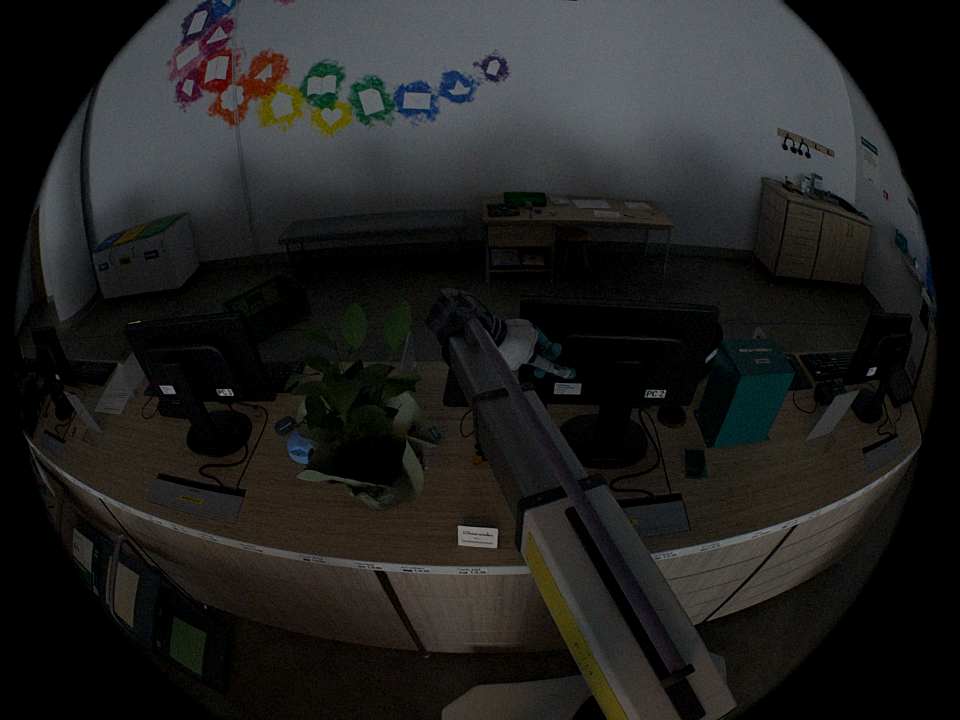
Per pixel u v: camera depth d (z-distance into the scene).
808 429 1.119
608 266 4.012
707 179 3.751
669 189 3.850
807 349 2.940
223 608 1.418
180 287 4.001
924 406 1.739
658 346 0.974
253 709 1.059
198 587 1.299
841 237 3.357
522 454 0.516
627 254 4.213
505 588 1.007
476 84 3.385
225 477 1.085
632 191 3.892
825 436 1.080
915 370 2.247
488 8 2.948
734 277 3.869
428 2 2.909
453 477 1.109
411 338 3.222
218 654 1.203
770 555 1.027
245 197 3.937
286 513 1.008
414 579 0.987
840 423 1.109
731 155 3.572
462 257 4.206
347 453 1.032
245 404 1.319
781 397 1.021
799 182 3.603
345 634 1.349
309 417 0.838
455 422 1.261
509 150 3.731
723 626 1.404
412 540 0.962
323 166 3.805
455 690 1.336
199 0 2.398
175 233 3.787
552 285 3.751
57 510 0.905
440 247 4.276
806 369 1.349
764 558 1.036
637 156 3.693
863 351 1.015
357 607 1.142
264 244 4.244
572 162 3.770
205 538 0.945
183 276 4.018
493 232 3.565
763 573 1.122
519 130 3.622
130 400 1.322
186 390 1.030
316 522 0.993
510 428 0.549
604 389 1.005
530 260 3.782
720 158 3.608
